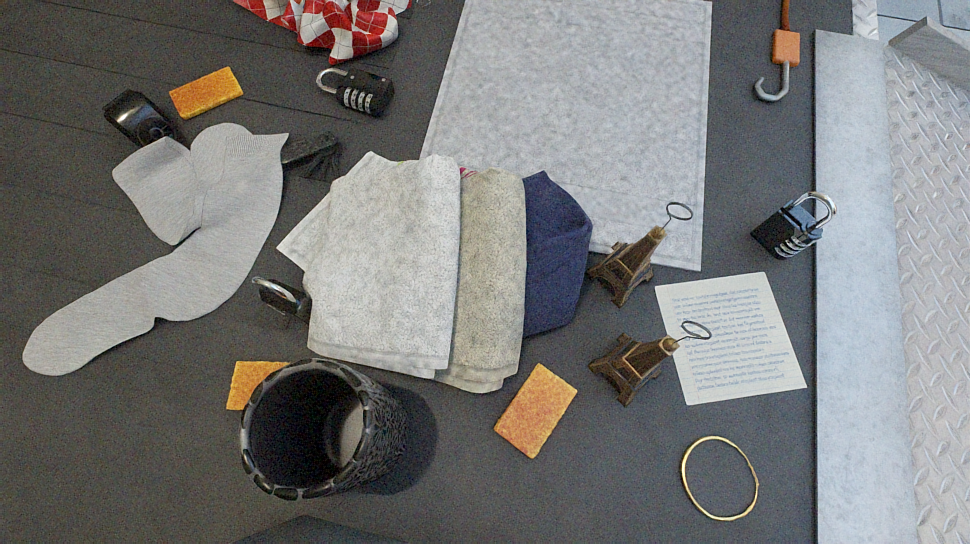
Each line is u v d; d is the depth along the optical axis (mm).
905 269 503
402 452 429
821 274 497
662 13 628
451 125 564
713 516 419
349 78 563
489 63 598
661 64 598
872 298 488
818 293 489
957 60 611
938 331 494
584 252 443
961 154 599
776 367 468
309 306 448
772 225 485
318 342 438
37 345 468
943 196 562
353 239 462
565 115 570
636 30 618
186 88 577
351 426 440
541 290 436
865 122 565
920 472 433
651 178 539
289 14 588
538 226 474
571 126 564
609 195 531
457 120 567
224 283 495
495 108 573
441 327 413
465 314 427
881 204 526
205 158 547
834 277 496
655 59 601
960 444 460
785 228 474
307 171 534
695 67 596
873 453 435
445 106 574
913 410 452
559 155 550
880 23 1401
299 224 516
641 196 531
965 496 443
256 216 519
